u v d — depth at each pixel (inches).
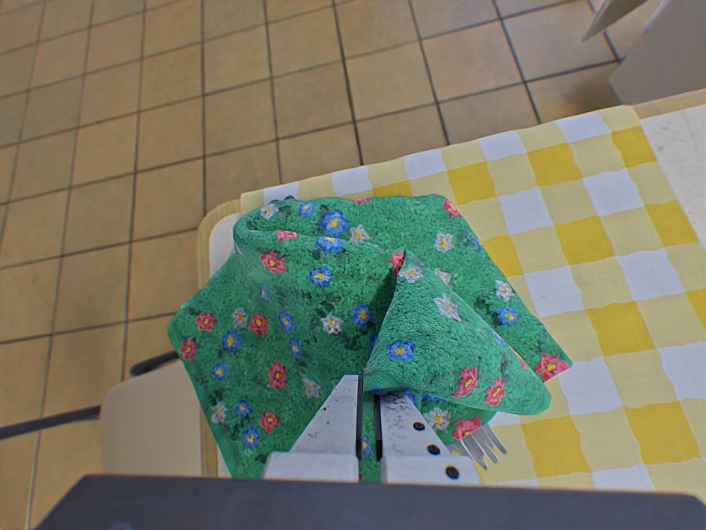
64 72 56.92
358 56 47.05
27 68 58.92
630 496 2.22
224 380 7.33
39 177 51.12
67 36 59.46
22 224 49.10
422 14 47.05
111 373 40.16
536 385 5.48
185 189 45.78
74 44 58.51
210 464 7.14
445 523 2.09
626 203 7.10
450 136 41.08
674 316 6.38
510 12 44.58
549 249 7.11
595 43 41.15
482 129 40.59
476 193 7.73
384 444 3.41
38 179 51.05
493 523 2.08
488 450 5.79
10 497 38.09
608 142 7.52
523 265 7.11
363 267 5.80
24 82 57.99
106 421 20.26
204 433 7.34
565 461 6.05
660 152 7.30
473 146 8.07
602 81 39.62
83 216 47.56
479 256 6.65
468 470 2.98
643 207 7.02
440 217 6.57
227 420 7.14
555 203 7.35
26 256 47.32
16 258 47.53
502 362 5.04
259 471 6.73
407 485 2.35
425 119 42.34
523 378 5.32
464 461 3.07
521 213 7.42
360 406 4.11
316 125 44.96
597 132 7.62
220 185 44.96
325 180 8.46
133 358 40.20
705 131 7.25
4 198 51.19
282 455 3.21
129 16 58.14
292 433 6.80
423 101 43.12
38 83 57.28
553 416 6.27
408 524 2.10
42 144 53.00
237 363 7.28
